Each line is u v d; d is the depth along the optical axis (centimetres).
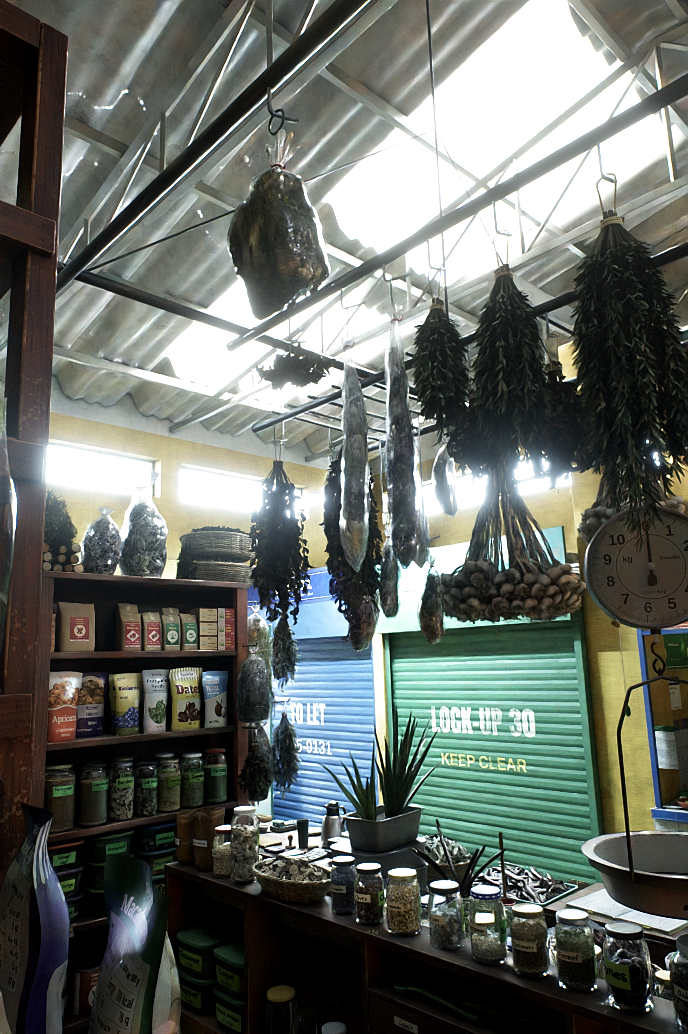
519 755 553.5
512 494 215.1
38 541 101.4
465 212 130.4
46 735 324.1
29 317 105.8
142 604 399.7
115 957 63.0
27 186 111.0
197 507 807.6
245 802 388.7
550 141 519.2
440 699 616.1
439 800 601.4
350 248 581.0
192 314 170.6
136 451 766.8
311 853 379.4
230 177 516.7
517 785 551.7
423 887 305.6
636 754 491.4
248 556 427.6
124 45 394.8
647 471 101.2
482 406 119.1
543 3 430.2
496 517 219.3
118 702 354.0
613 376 102.4
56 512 354.6
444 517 892.8
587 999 135.0
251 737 402.9
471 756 584.3
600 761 509.1
